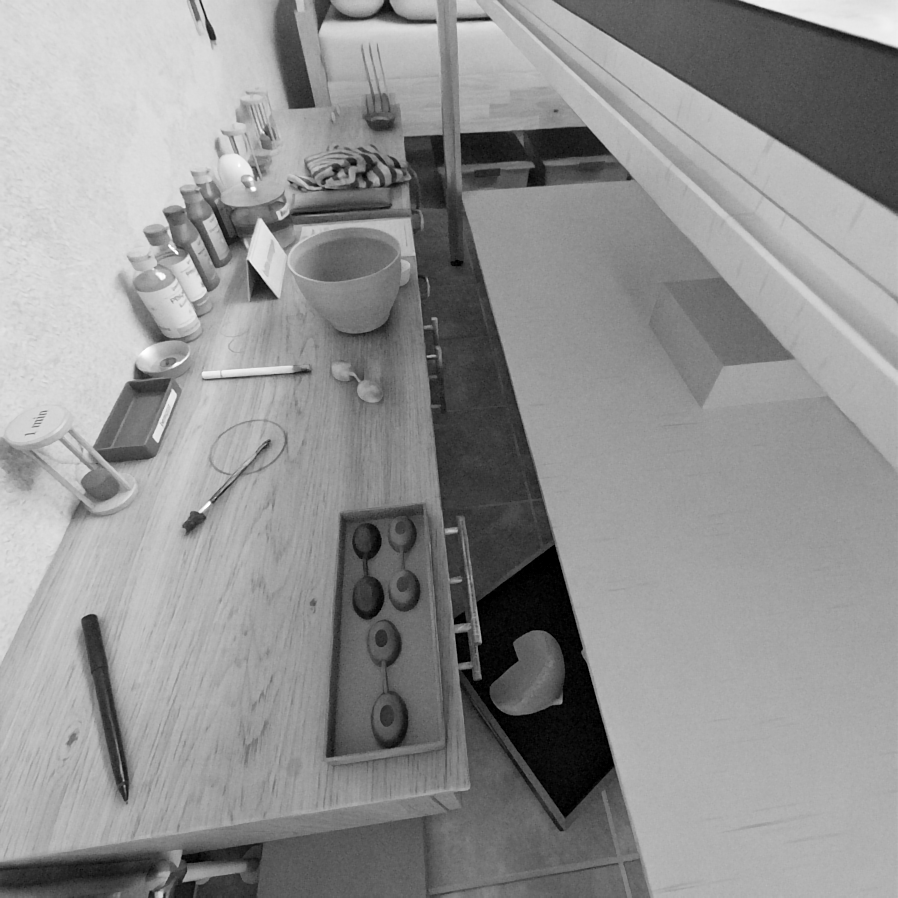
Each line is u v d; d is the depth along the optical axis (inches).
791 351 5.90
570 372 38.59
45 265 20.34
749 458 32.54
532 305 44.89
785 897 18.42
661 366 38.91
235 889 25.71
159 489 21.14
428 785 13.99
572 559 27.83
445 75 50.97
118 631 17.07
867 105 4.20
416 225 76.60
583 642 24.80
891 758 21.29
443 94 52.24
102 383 23.07
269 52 60.15
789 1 5.47
